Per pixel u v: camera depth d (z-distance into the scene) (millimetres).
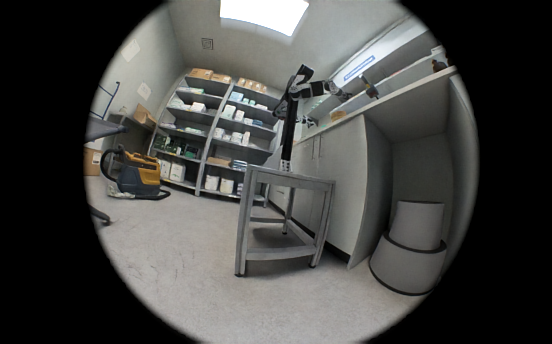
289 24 868
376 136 534
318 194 732
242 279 276
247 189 348
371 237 437
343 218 492
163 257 200
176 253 262
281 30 977
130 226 196
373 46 742
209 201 1164
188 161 1535
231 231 652
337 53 1199
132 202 354
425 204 209
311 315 139
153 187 634
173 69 1202
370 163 456
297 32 999
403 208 308
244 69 1833
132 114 714
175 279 147
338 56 1248
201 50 1216
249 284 258
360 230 390
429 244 131
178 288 123
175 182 1078
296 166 1134
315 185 439
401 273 151
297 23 836
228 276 270
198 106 1319
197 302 112
